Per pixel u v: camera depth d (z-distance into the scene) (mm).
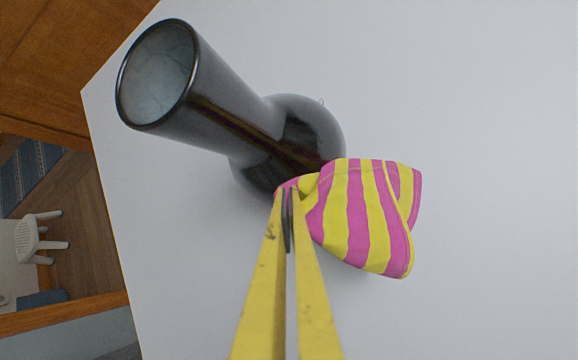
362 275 326
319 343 52
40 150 2596
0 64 1047
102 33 1132
